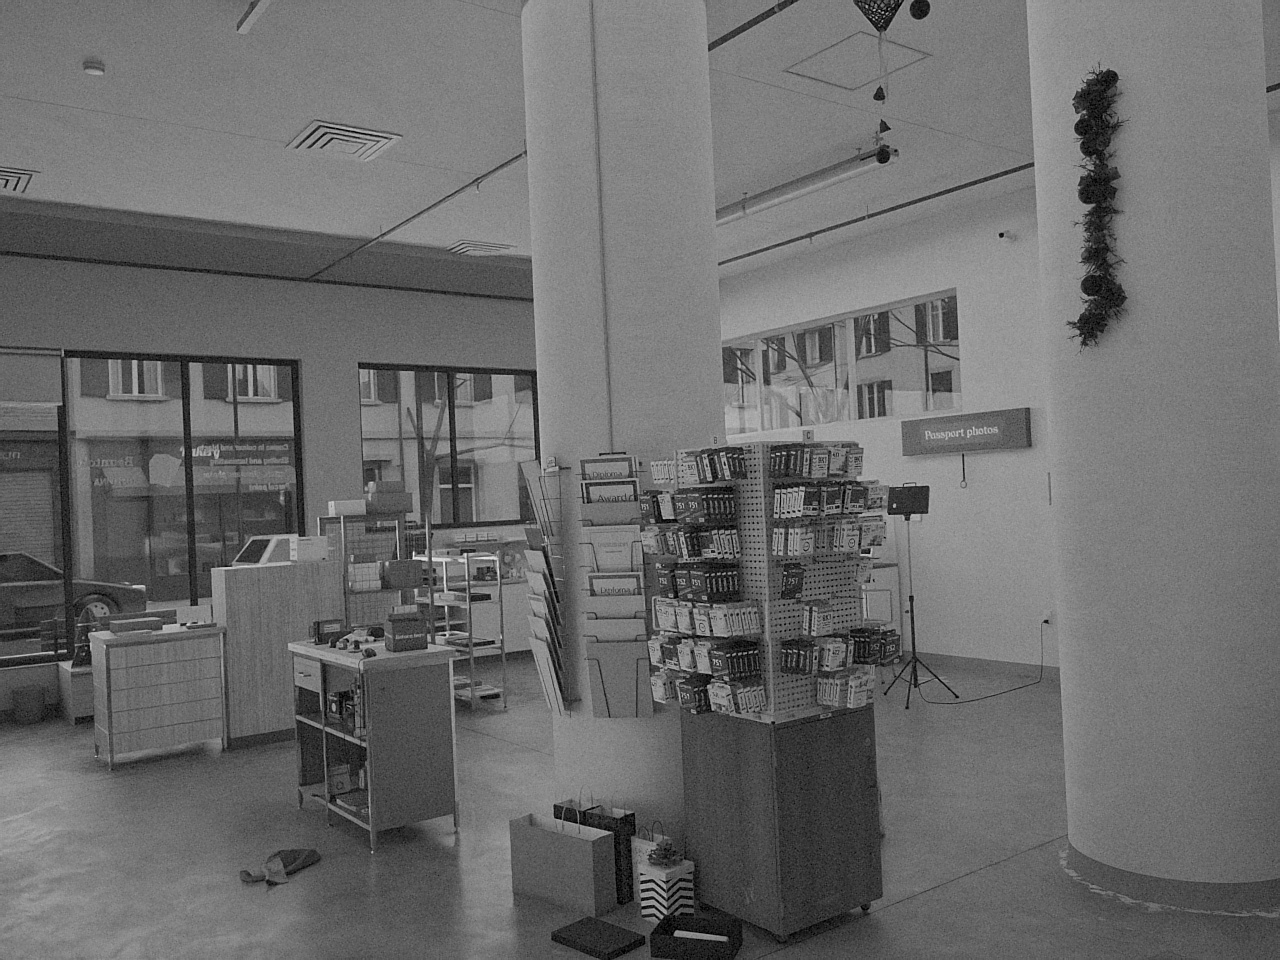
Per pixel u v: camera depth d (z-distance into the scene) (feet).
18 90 19.964
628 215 15.397
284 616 25.982
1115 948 12.347
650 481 15.369
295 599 26.158
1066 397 14.487
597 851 14.056
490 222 30.683
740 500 13.156
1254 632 13.354
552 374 15.941
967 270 31.313
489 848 17.019
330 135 22.801
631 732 15.323
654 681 13.620
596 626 15.056
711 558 12.931
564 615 15.875
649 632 15.225
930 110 23.222
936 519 32.483
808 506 12.422
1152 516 13.554
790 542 12.594
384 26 18.025
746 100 22.143
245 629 25.417
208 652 24.931
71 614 31.615
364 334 37.030
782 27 18.765
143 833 18.715
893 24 18.848
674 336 15.543
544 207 15.980
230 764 23.700
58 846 18.179
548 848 14.513
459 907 14.552
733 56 19.904
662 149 15.549
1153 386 13.527
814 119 23.451
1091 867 14.376
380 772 17.119
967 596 31.657
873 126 24.075
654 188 15.482
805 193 26.962
